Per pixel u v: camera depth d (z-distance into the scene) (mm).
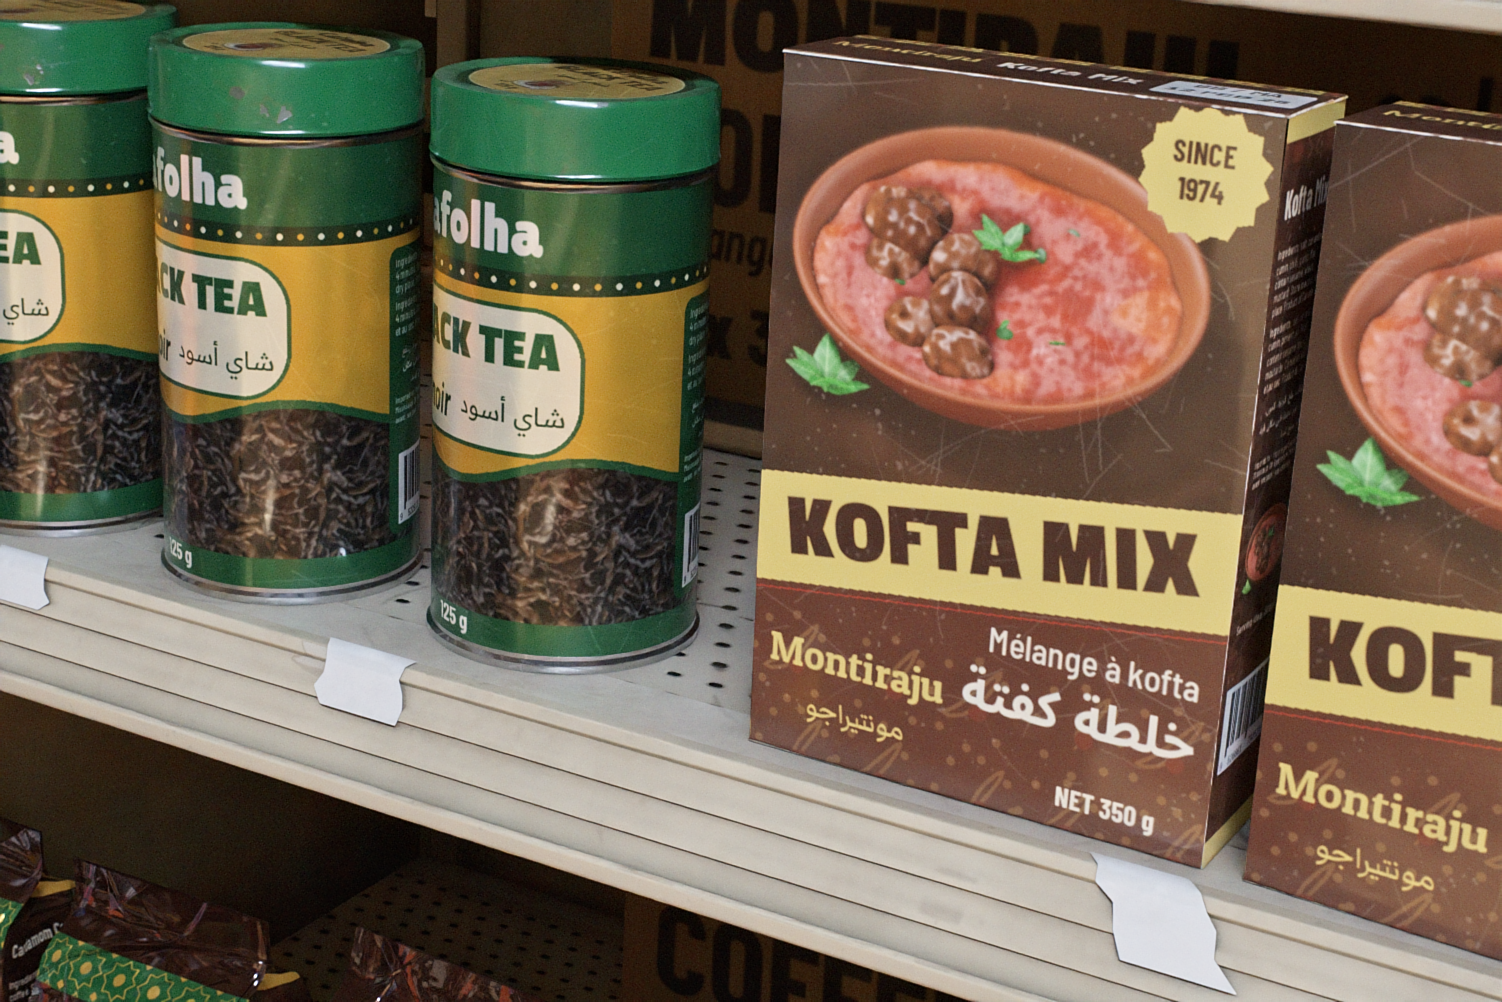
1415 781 514
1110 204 519
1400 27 681
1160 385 523
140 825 1041
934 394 551
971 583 559
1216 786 544
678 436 634
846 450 567
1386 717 514
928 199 540
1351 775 522
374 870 1202
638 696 626
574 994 1070
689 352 630
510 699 621
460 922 1126
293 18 1025
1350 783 523
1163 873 544
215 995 742
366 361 664
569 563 628
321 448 664
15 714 962
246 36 671
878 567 571
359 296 656
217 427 662
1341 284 497
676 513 641
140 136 697
